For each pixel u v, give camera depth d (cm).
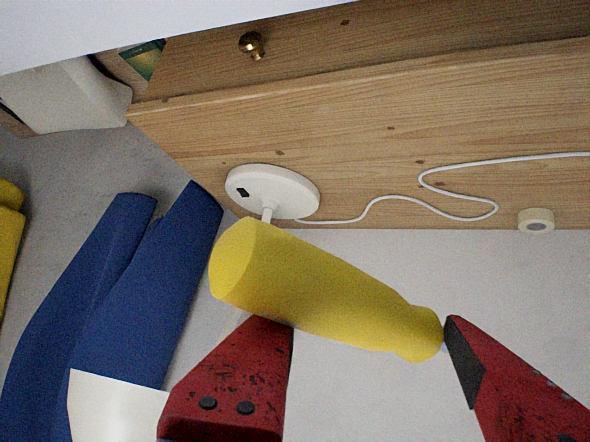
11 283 122.5
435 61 47.3
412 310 17.7
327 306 15.0
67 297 92.7
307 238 90.3
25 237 129.8
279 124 60.7
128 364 79.4
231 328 64.9
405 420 67.7
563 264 68.9
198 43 69.3
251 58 62.0
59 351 88.6
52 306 90.4
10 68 68.1
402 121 55.2
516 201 66.4
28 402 82.2
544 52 42.3
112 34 57.5
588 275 66.6
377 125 56.9
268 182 71.2
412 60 48.6
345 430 70.5
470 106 50.5
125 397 42.5
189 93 64.0
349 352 76.1
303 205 76.1
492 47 46.4
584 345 62.5
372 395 71.4
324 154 65.2
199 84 64.1
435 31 50.7
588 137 50.7
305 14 61.9
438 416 66.2
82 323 91.9
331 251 86.7
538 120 50.2
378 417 69.5
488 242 75.4
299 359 79.1
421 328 17.7
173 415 10.8
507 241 74.2
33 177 143.5
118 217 99.9
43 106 122.3
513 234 74.3
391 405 69.6
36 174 143.6
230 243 14.4
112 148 132.6
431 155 60.3
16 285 121.1
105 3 52.8
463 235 77.7
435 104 51.4
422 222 78.4
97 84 107.1
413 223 79.5
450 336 17.9
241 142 66.7
